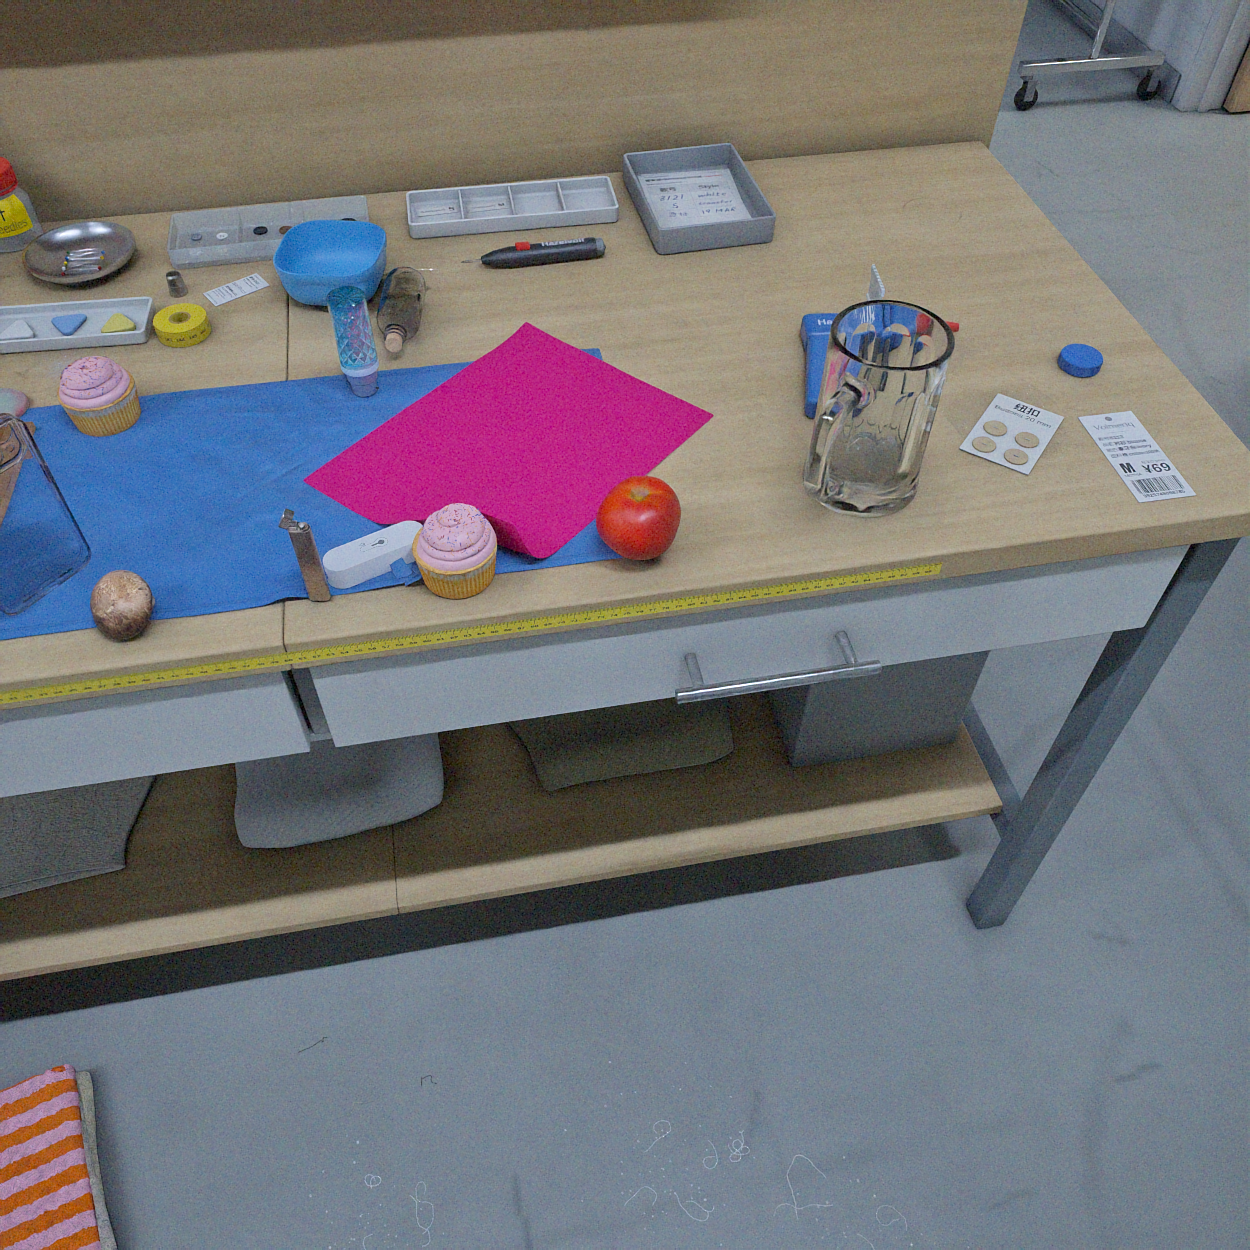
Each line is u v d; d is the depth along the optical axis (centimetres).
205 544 83.7
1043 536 84.9
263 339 101.5
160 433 92.3
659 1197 127.0
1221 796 162.9
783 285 107.8
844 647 88.6
